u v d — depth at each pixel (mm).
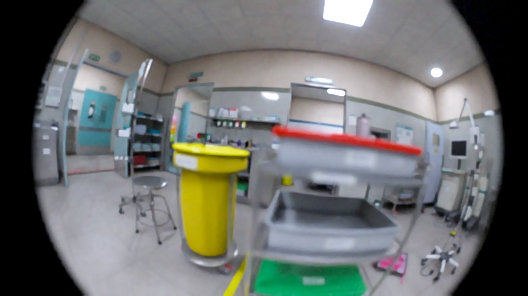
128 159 1128
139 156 2375
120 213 932
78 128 1655
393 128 2118
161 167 2919
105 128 2824
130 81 1876
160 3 973
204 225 682
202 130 6650
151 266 553
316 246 460
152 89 2807
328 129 5150
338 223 717
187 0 1109
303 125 5322
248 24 1836
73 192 583
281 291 487
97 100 2259
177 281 534
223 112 2544
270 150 2062
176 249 845
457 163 1100
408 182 359
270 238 493
